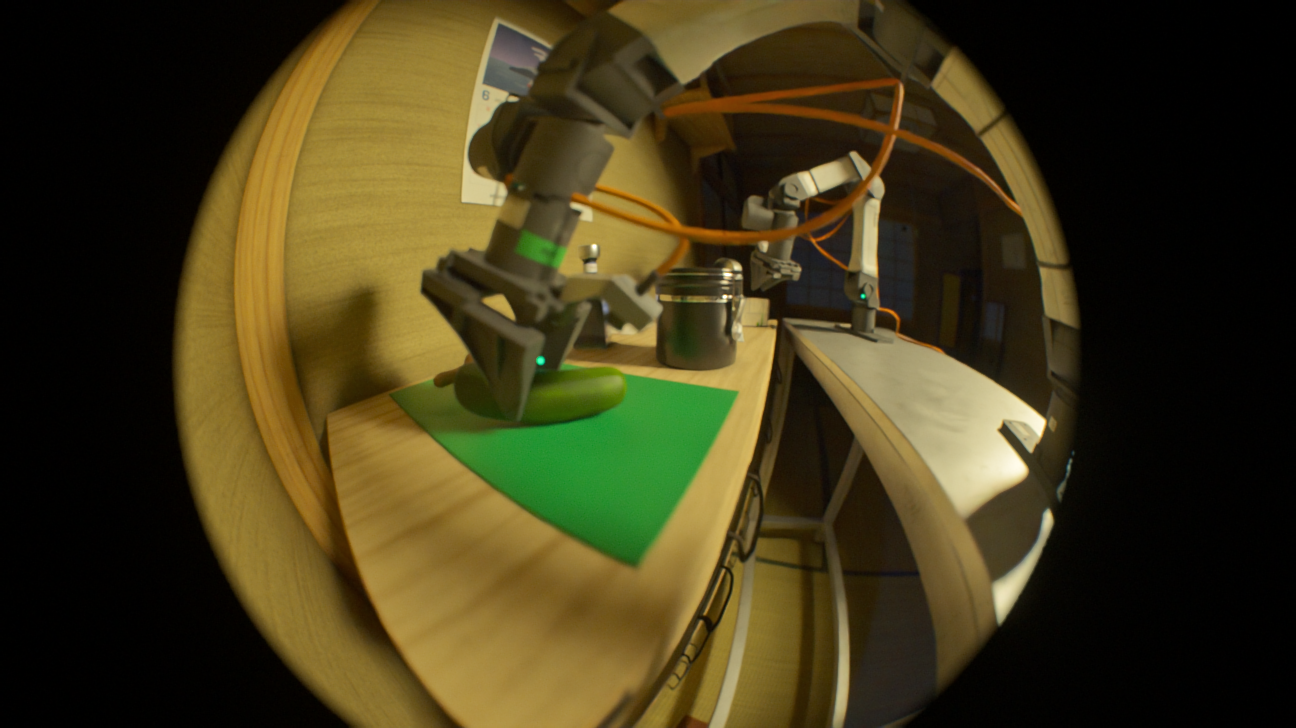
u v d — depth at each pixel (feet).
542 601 0.273
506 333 0.498
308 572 0.297
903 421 0.546
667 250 3.556
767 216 1.616
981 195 1.989
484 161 0.526
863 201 1.420
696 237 0.508
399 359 1.074
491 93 1.088
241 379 0.287
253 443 0.295
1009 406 0.353
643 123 2.647
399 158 0.819
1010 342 1.978
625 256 2.705
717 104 0.443
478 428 0.719
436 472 0.521
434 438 0.654
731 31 0.258
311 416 0.662
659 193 3.190
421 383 1.082
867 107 2.265
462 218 1.244
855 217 1.564
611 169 2.296
